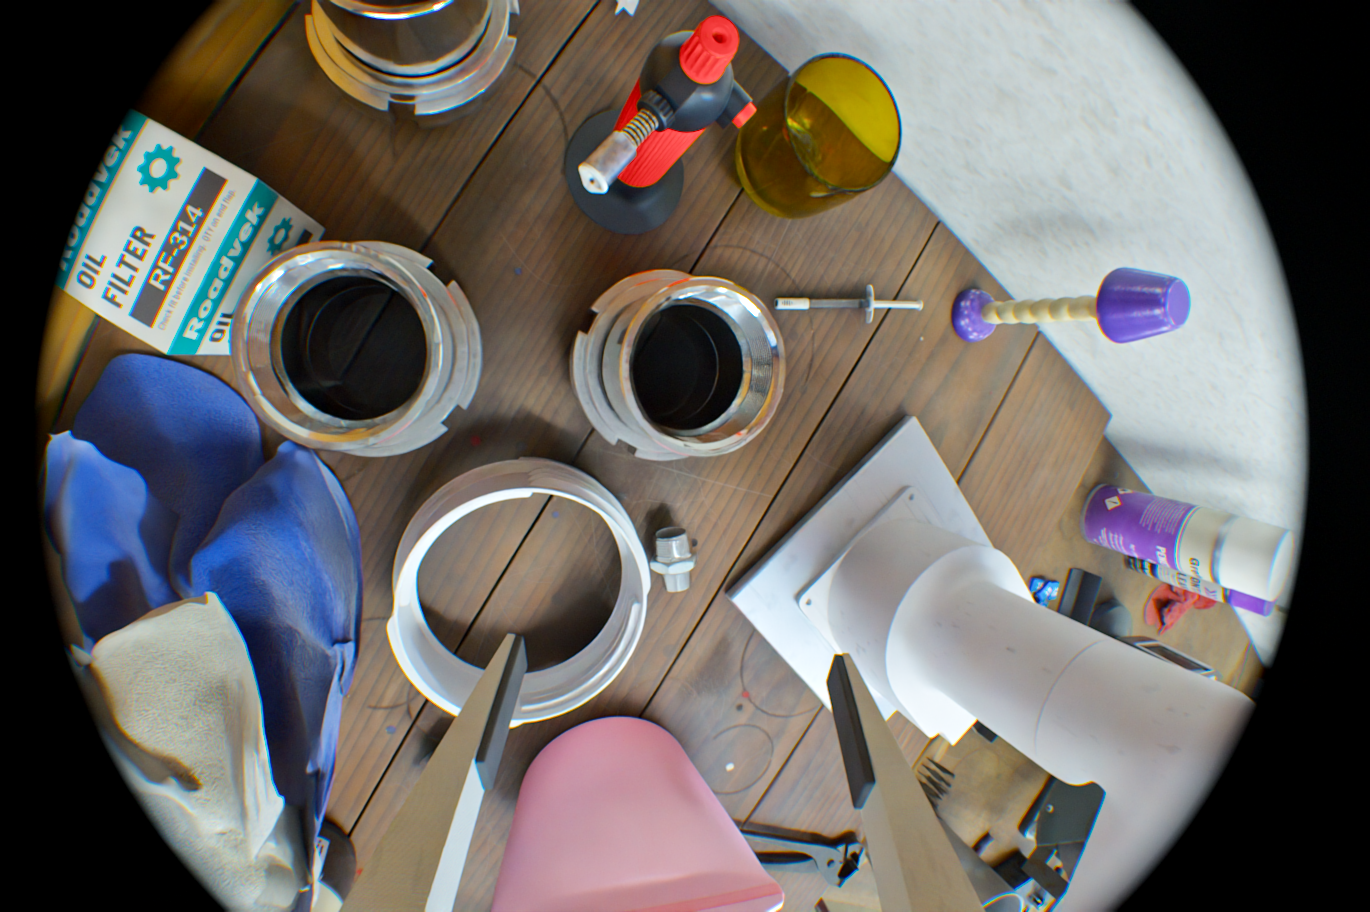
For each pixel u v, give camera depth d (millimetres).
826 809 471
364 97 259
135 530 241
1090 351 450
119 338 271
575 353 310
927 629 343
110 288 192
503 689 116
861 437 420
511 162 321
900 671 354
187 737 197
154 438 282
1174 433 470
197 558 250
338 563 301
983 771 572
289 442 294
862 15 292
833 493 411
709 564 399
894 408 425
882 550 387
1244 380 346
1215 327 327
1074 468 497
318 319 276
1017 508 481
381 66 246
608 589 379
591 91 327
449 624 352
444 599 348
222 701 210
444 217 321
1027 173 326
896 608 346
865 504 415
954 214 406
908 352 421
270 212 228
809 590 407
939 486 434
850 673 124
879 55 312
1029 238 378
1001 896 444
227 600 263
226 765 198
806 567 409
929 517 429
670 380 370
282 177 286
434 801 93
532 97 318
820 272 390
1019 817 612
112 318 194
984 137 322
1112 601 577
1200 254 287
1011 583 373
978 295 416
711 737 422
